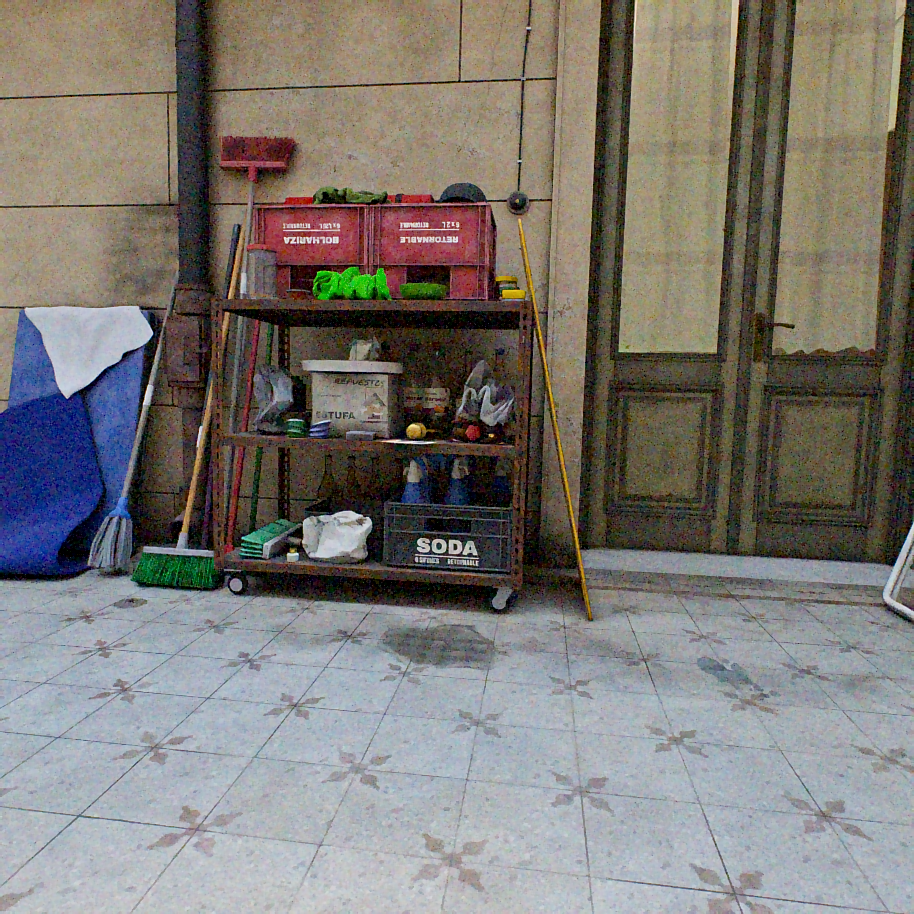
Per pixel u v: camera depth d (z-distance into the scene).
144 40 2.600
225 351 2.573
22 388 2.655
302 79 2.532
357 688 1.478
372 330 2.585
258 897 0.865
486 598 2.150
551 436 2.500
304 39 2.517
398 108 2.494
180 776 1.128
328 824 1.014
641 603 2.139
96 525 2.549
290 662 1.609
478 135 2.464
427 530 2.169
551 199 2.453
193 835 0.981
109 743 1.226
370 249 2.158
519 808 1.065
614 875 0.921
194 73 2.464
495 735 1.290
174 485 2.757
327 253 2.188
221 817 1.024
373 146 2.519
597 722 1.352
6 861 0.918
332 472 2.660
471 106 2.457
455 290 2.141
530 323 1.884
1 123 2.712
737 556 2.815
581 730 1.318
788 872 0.936
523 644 1.763
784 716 1.398
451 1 2.433
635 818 1.047
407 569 2.025
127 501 2.358
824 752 1.259
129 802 1.055
